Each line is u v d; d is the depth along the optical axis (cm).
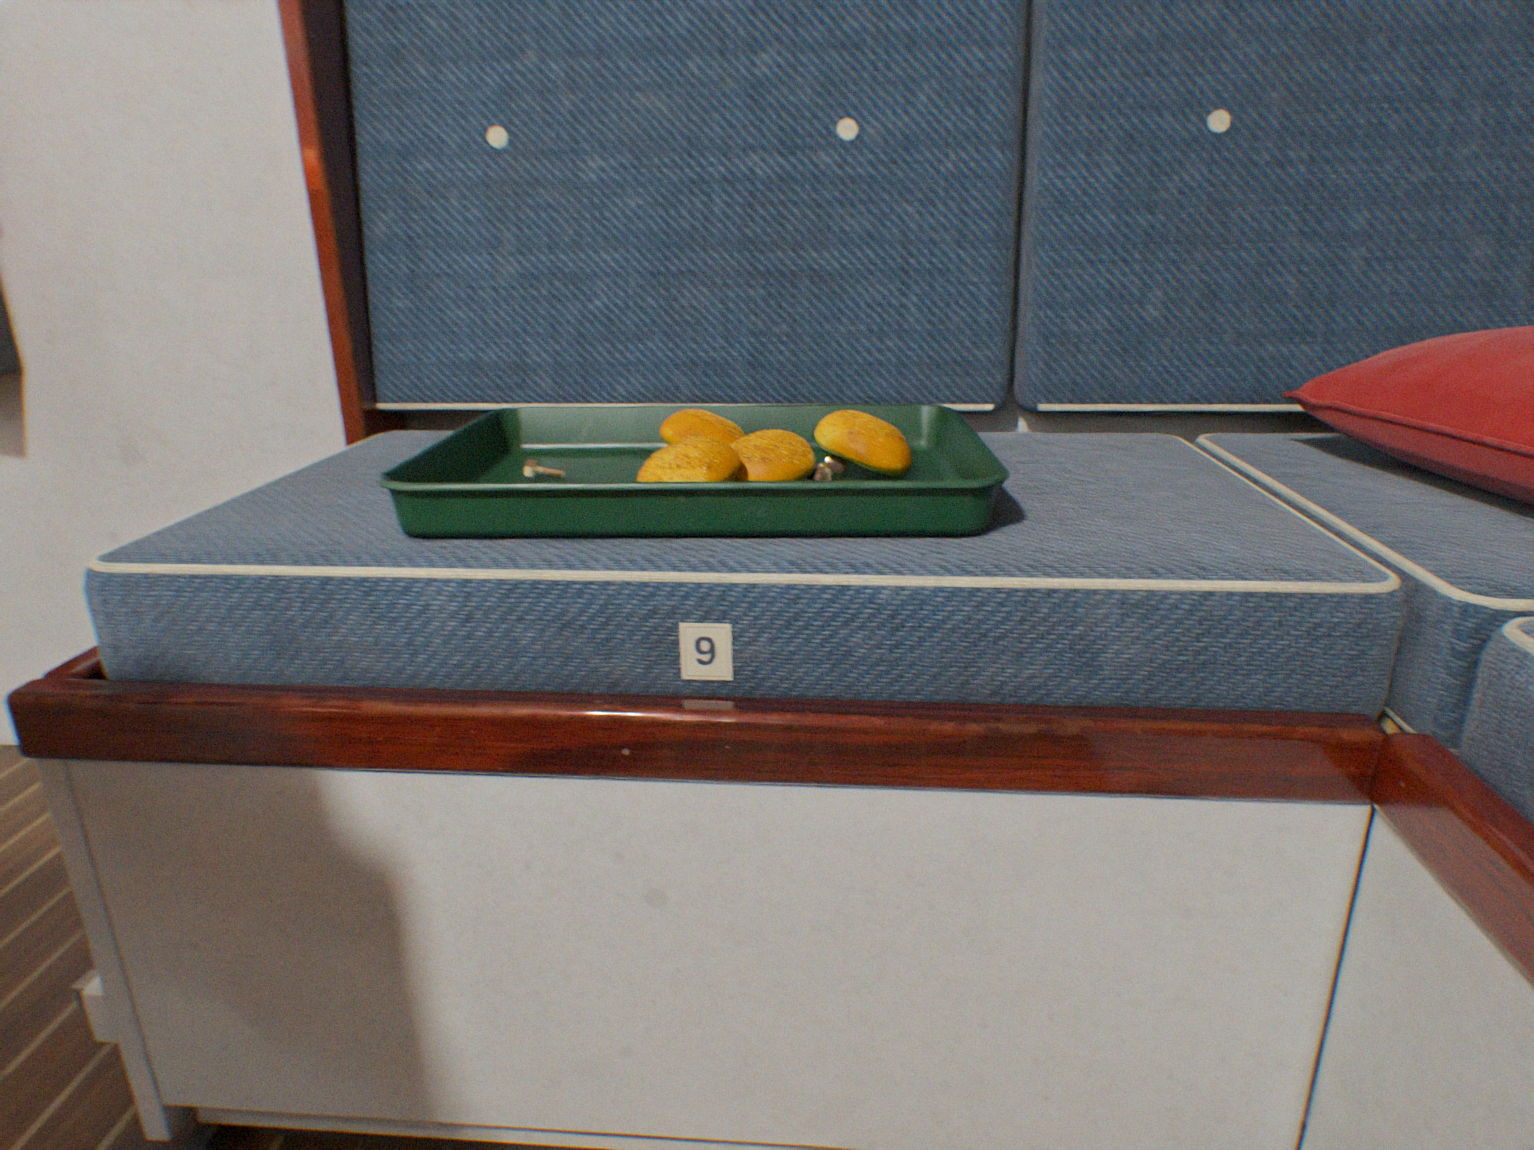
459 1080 66.9
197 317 110.3
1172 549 58.5
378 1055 66.7
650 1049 64.6
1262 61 86.3
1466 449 64.9
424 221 95.3
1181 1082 61.8
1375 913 54.0
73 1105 76.8
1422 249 88.4
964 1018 61.6
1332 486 72.0
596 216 93.9
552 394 97.9
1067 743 54.1
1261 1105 61.9
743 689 58.1
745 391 96.1
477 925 62.4
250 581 58.8
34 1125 75.1
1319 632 54.0
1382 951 53.3
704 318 95.0
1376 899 54.0
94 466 117.4
